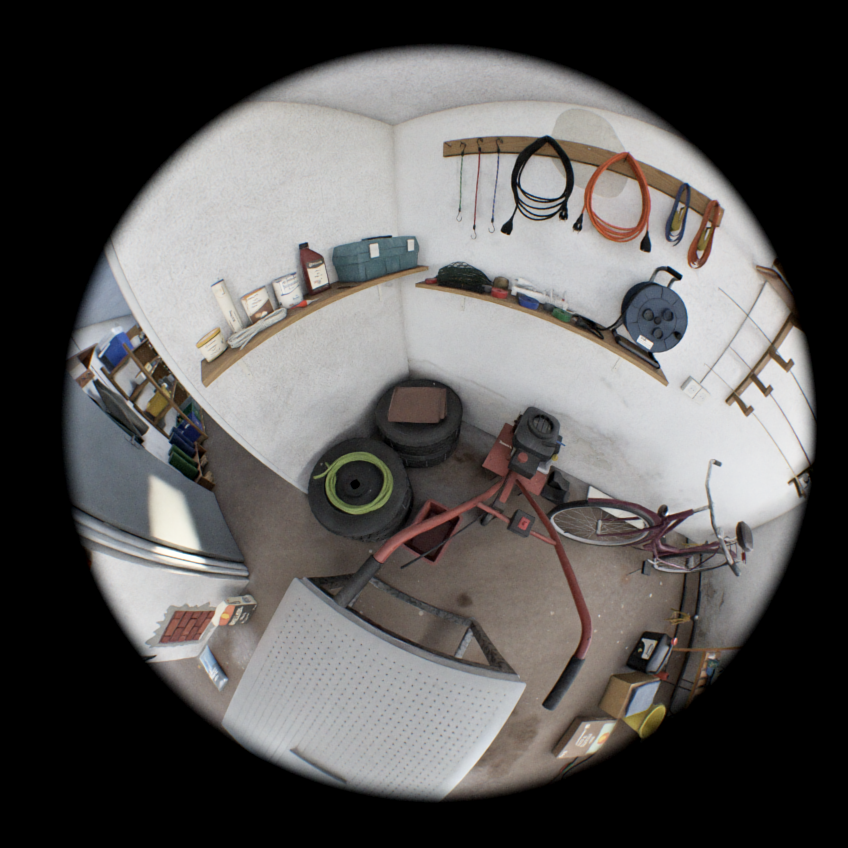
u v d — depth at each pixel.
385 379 1.489
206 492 1.019
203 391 0.423
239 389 0.571
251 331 0.398
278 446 0.864
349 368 1.121
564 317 0.590
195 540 0.539
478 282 0.765
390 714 0.154
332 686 0.190
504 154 0.320
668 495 0.861
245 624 0.550
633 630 0.529
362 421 1.464
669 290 0.297
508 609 0.856
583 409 1.015
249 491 1.233
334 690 0.182
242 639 0.458
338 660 0.253
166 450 0.882
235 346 0.374
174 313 0.220
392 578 0.993
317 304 0.526
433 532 1.192
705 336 0.319
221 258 0.274
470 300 0.976
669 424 0.661
